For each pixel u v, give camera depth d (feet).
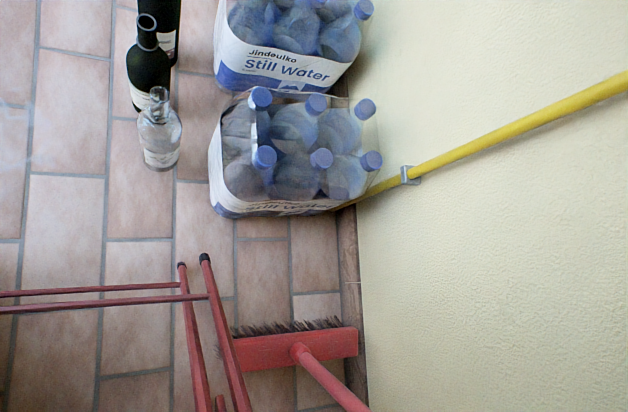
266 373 2.549
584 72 1.277
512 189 1.523
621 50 1.181
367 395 2.533
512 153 1.526
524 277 1.465
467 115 1.757
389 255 2.336
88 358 2.170
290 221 2.812
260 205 2.162
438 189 1.932
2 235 2.113
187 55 2.711
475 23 1.725
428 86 2.021
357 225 2.726
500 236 1.572
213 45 2.682
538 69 1.430
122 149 2.433
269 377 2.552
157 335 2.328
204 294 1.713
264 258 2.682
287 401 2.572
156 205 2.455
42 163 2.245
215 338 2.460
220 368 2.440
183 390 2.332
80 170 2.317
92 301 1.536
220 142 2.004
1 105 2.221
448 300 1.848
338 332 2.412
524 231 1.469
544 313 1.387
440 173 1.921
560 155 1.343
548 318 1.373
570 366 1.300
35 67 2.323
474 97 1.720
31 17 2.361
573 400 1.291
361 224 2.671
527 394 1.446
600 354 1.215
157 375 2.290
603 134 1.218
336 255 2.911
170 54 2.468
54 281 2.167
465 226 1.755
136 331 2.287
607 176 1.204
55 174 2.265
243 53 2.255
